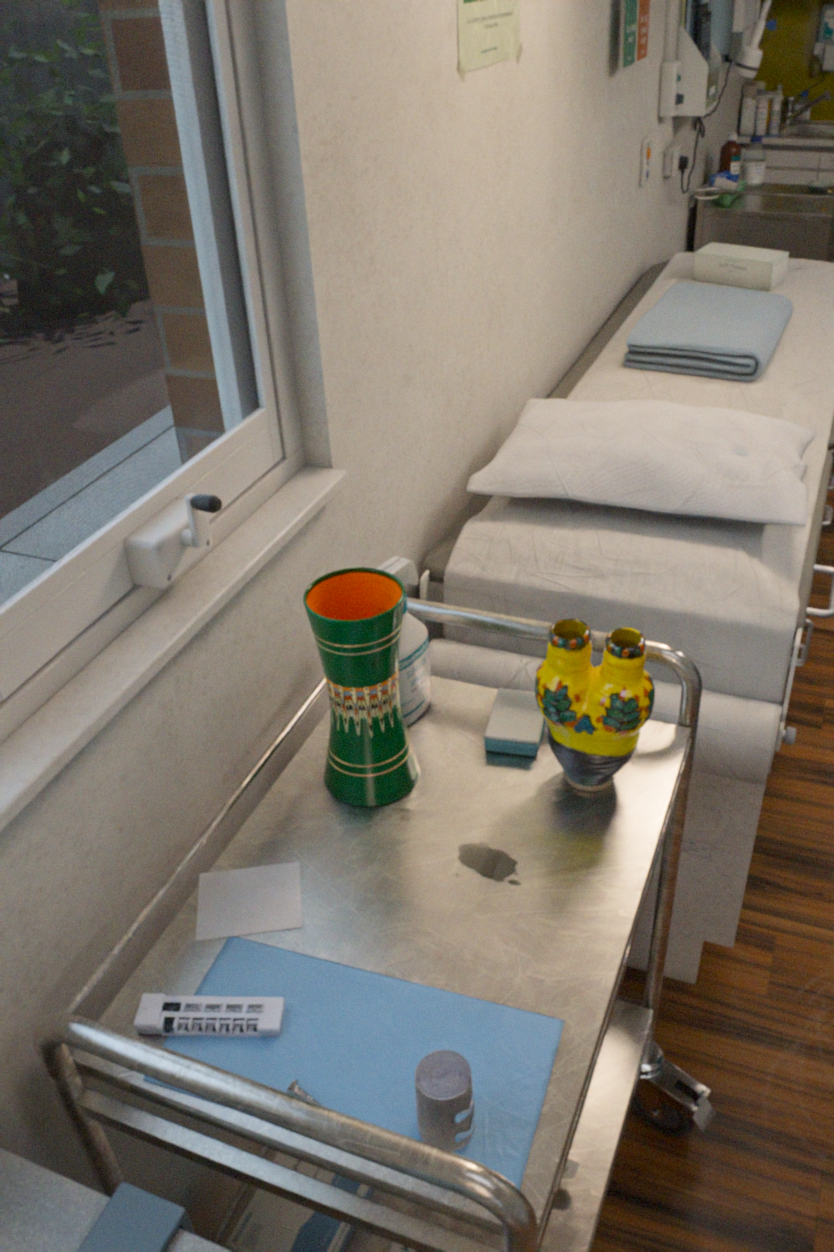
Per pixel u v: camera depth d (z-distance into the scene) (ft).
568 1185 4.444
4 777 2.897
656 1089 5.402
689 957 6.299
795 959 6.525
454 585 5.395
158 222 3.324
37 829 3.050
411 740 4.153
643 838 3.650
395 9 4.237
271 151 3.793
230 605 3.874
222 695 3.934
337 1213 2.700
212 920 3.432
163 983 3.232
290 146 3.755
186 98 3.498
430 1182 2.380
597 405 5.944
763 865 7.193
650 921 6.251
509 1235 2.385
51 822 3.106
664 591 5.064
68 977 3.315
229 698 3.988
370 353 4.618
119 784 3.405
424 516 5.610
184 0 3.330
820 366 7.337
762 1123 5.630
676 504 5.247
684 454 5.353
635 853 3.594
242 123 3.621
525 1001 3.119
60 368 3.028
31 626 3.087
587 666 3.628
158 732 3.569
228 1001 3.112
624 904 3.409
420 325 5.092
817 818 7.537
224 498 3.973
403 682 4.082
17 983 3.077
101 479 3.297
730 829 5.622
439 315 5.301
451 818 3.780
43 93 2.757
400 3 4.269
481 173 5.500
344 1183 4.289
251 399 4.189
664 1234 5.164
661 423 5.582
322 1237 4.104
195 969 3.272
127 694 3.238
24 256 2.811
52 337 2.973
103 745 3.286
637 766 3.962
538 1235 2.593
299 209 3.878
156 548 3.412
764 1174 5.390
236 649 3.973
